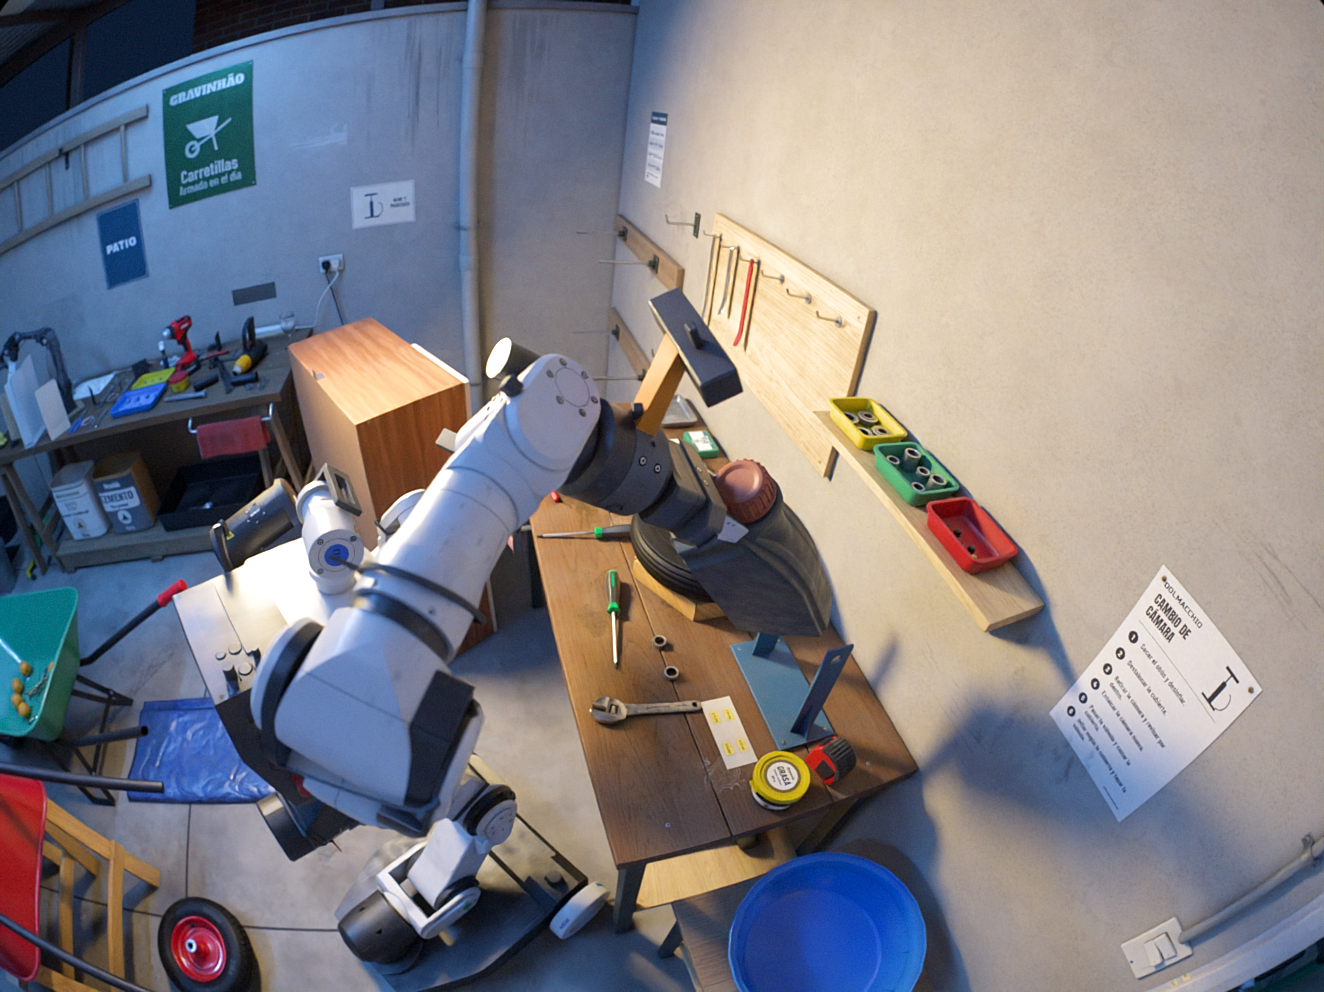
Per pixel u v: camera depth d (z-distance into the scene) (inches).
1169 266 17.89
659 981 51.26
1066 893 24.80
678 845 34.68
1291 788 11.98
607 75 85.20
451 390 60.88
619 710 41.89
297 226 84.23
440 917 44.19
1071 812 25.65
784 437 56.39
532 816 66.05
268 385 78.39
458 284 102.71
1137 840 20.61
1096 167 20.06
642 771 38.79
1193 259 16.48
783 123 46.60
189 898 42.19
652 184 83.17
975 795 33.98
